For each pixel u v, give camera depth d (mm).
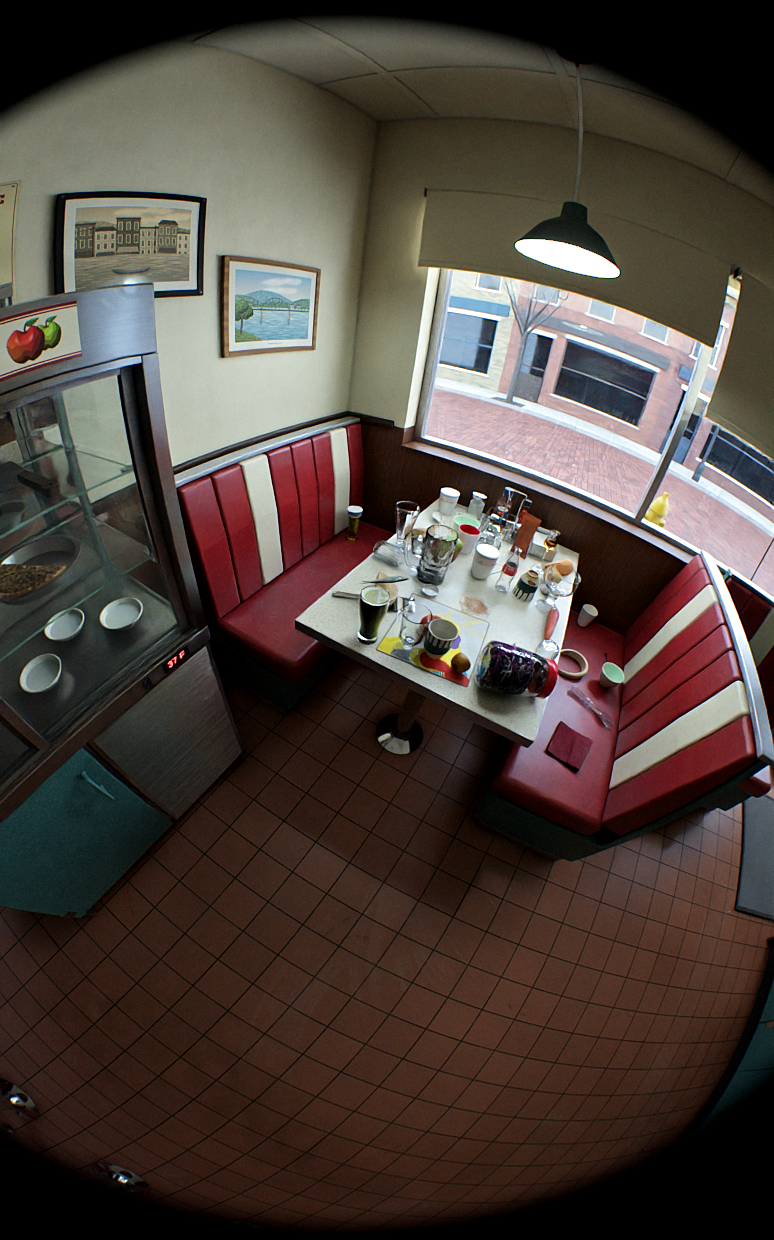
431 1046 696
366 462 1906
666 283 600
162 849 1182
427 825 1357
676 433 1062
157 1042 607
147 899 1028
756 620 1035
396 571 1281
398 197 858
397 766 1544
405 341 1370
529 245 533
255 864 1197
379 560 1320
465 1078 569
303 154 557
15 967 641
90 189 294
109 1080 400
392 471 1859
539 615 1181
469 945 998
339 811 1383
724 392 728
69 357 319
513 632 1110
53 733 601
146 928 944
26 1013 501
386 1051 687
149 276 618
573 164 413
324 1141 343
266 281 910
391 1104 498
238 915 1046
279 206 708
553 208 611
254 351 1073
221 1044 658
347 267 1135
